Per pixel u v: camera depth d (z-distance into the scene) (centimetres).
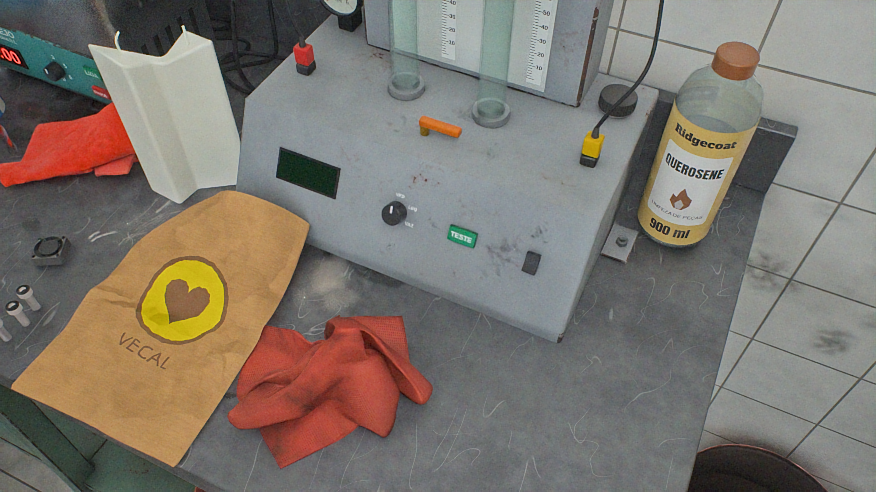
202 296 74.4
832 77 75.0
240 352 70.7
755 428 123.7
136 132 77.6
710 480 133.9
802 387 110.9
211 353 70.7
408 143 72.5
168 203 84.7
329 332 69.3
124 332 71.6
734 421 124.9
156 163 80.2
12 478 155.6
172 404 67.3
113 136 85.3
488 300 73.0
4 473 156.3
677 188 73.6
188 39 72.9
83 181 86.9
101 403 67.0
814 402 112.1
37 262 78.1
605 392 69.1
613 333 73.4
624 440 66.0
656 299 76.1
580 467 64.3
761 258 96.3
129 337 71.4
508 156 71.3
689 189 73.0
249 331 72.4
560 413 67.7
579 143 72.6
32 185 86.5
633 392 69.1
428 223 73.0
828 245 90.1
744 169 84.9
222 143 81.4
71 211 83.8
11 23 89.9
